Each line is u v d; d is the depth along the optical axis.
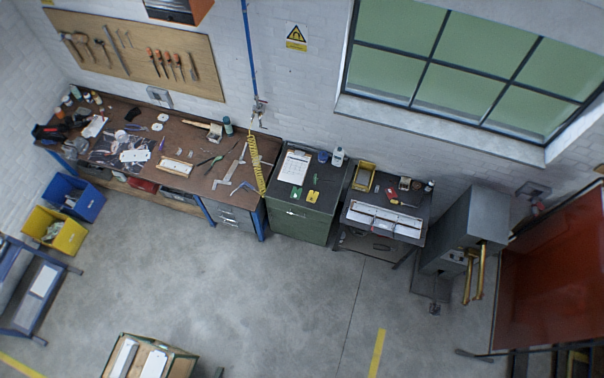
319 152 3.047
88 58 2.959
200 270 3.606
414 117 2.601
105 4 2.355
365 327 3.380
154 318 3.384
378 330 3.368
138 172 3.081
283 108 2.824
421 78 2.337
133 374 2.405
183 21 1.912
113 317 3.375
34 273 3.544
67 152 3.039
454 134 2.539
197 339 3.308
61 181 3.720
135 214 3.871
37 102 3.170
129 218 3.849
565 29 1.562
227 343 3.298
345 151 3.079
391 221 2.931
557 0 1.460
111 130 3.281
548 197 2.736
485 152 2.495
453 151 2.640
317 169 3.061
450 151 2.652
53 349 3.212
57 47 2.979
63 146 3.022
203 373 3.174
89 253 3.661
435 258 3.133
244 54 2.424
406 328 3.378
